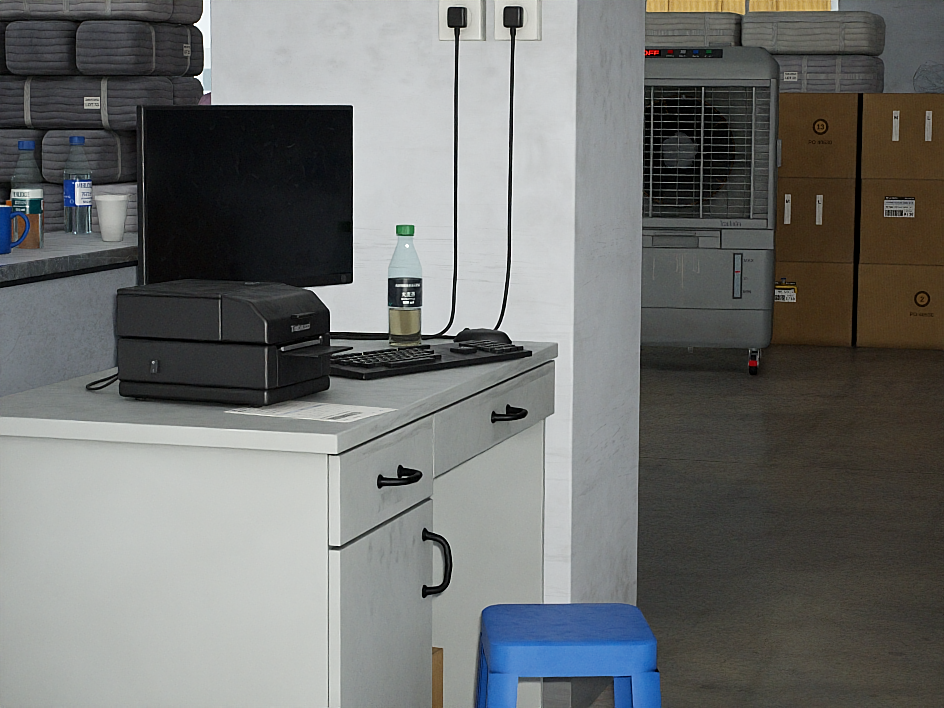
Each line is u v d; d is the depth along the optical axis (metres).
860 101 10.762
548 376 4.095
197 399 3.280
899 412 8.569
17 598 3.201
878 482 7.010
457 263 4.244
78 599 3.172
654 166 9.759
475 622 4.227
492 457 4.180
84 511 3.153
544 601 4.269
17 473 3.178
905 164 10.629
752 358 9.636
